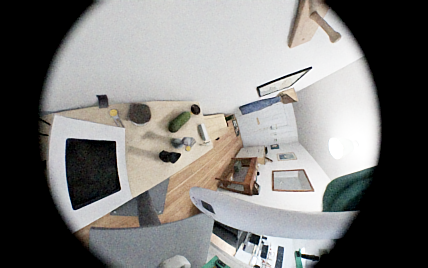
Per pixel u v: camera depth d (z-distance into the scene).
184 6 0.050
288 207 0.624
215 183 1.623
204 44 0.134
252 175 1.301
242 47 0.158
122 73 0.114
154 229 0.137
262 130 2.817
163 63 0.151
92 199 0.051
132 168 0.178
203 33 0.106
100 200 0.062
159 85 0.227
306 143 1.417
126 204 0.473
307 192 0.633
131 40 0.067
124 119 0.187
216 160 1.823
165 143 0.283
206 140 0.461
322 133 0.761
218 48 0.154
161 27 0.071
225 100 0.732
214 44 0.139
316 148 0.969
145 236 0.108
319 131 0.842
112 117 0.159
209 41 0.128
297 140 2.023
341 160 0.357
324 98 0.576
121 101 0.198
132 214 0.469
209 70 0.241
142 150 0.215
